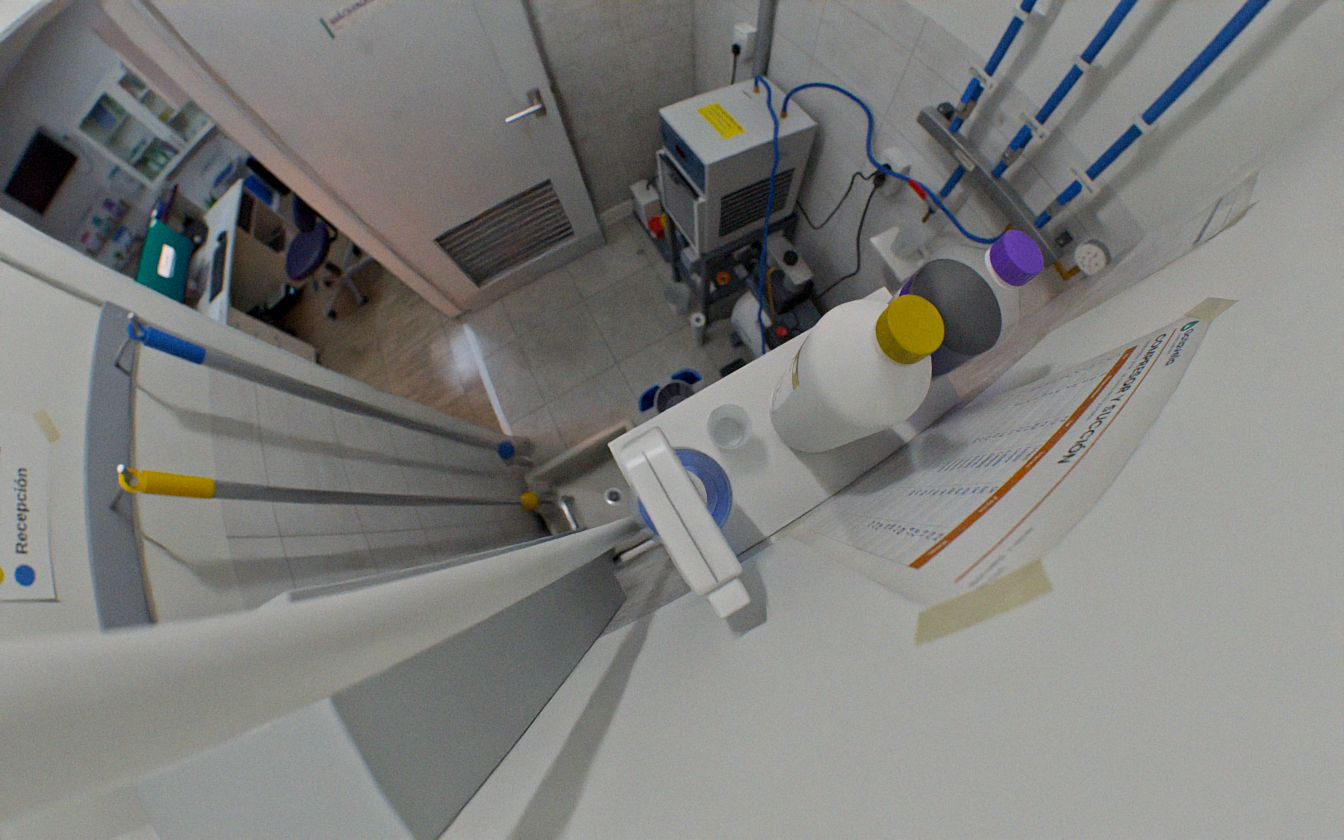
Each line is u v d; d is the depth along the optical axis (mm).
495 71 987
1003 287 223
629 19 1146
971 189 754
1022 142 519
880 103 837
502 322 2032
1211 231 177
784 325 1464
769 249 1416
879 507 248
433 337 2022
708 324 2002
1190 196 331
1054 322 421
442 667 144
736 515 386
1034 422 185
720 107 1043
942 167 793
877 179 938
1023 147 541
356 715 89
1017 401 245
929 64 646
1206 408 72
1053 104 437
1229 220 156
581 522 1719
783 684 114
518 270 1942
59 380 143
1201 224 214
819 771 67
